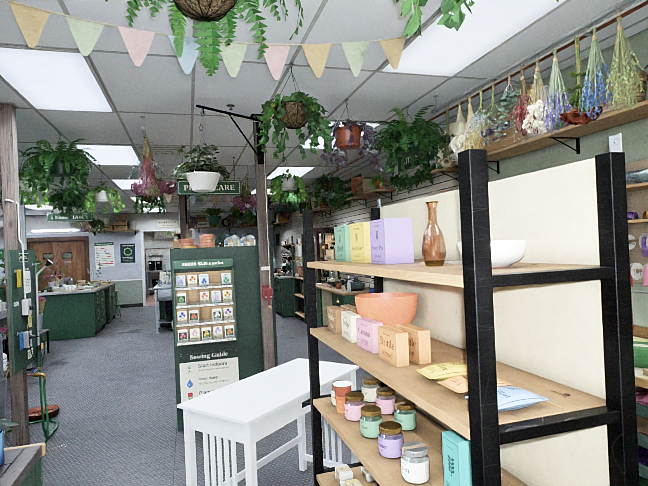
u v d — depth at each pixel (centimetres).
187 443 235.1
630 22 260.5
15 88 317.8
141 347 752.3
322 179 626.0
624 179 95.6
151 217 1347.0
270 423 225.1
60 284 979.0
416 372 128.9
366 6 230.3
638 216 277.0
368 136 366.3
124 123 417.5
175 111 388.5
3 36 244.9
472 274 85.6
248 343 411.2
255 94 354.5
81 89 325.3
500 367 130.2
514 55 300.5
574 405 98.7
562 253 112.0
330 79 329.4
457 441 110.7
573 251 108.8
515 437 87.5
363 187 621.2
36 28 197.6
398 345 135.0
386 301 170.1
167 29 245.1
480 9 236.5
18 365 334.1
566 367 112.3
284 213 1194.4
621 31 215.5
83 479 316.1
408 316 173.5
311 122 282.4
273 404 229.1
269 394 245.0
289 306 1008.0
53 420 428.1
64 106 360.4
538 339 120.9
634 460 95.3
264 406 226.8
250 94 354.0
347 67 308.5
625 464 94.6
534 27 261.5
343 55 288.6
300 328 863.3
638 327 280.4
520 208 125.4
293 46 272.5
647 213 255.4
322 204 864.3
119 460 342.9
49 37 248.2
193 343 382.0
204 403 235.1
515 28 259.7
